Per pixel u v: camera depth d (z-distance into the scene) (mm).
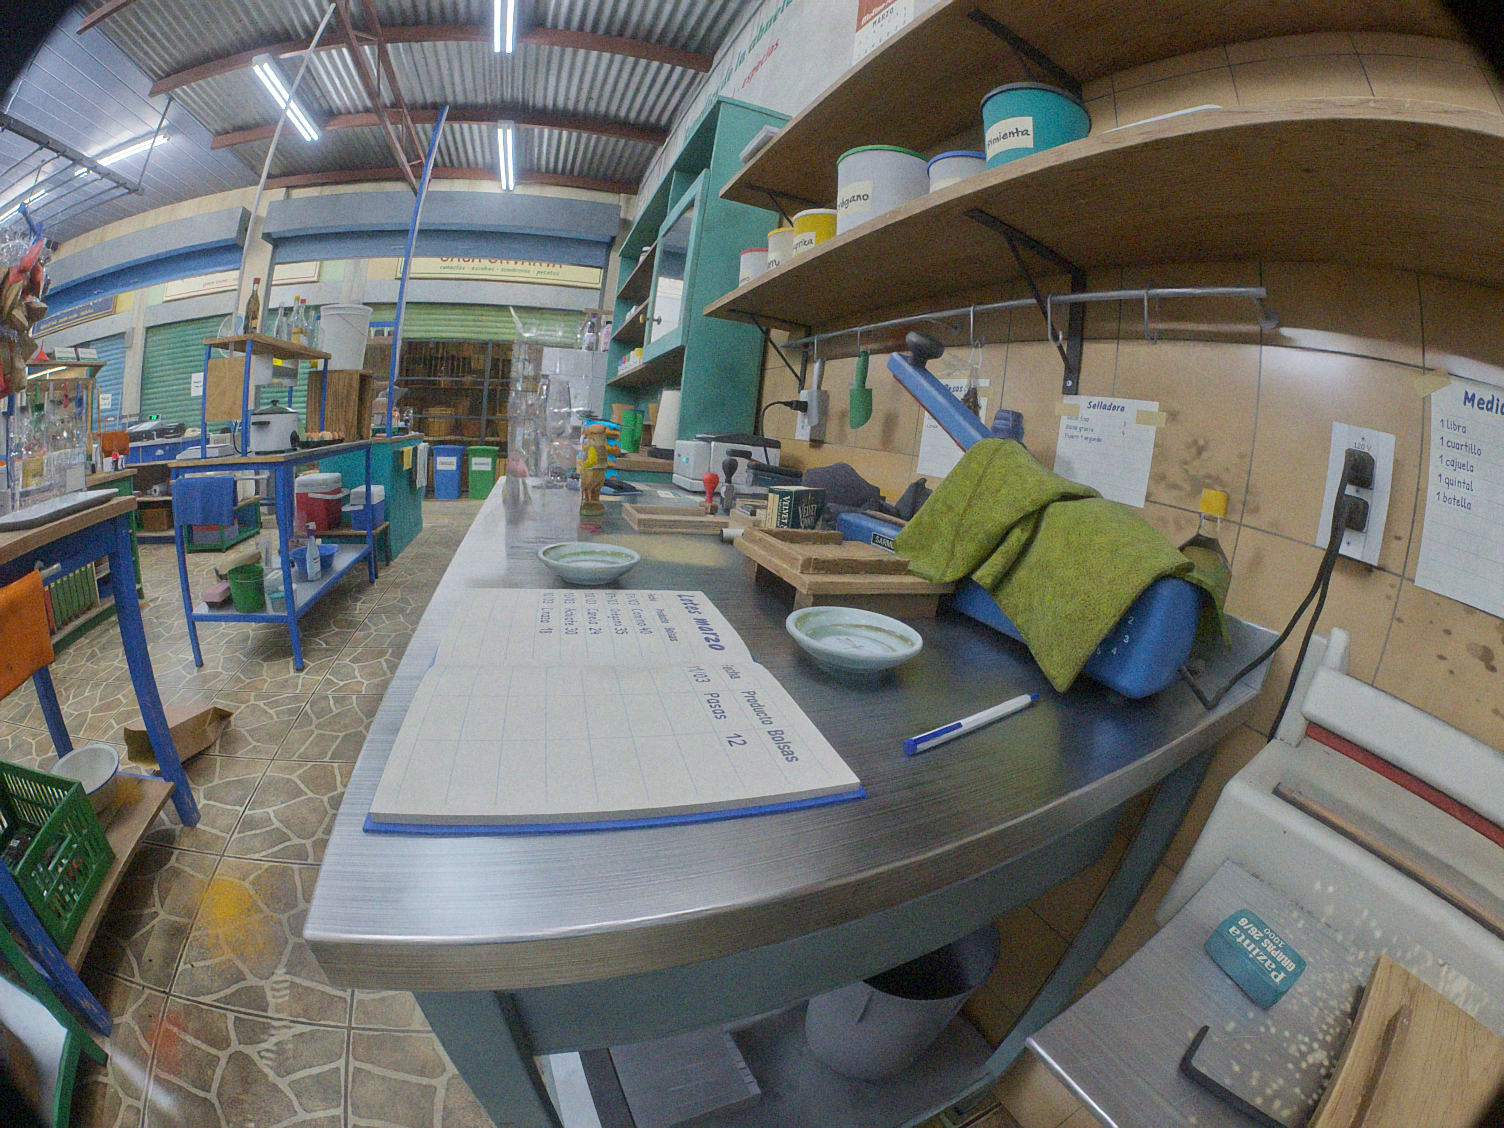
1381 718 166
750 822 202
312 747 1297
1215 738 336
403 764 185
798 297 1031
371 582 2781
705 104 2272
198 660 1461
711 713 269
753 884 169
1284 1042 107
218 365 1242
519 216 3620
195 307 3877
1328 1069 77
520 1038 192
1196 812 458
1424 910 100
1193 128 224
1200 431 468
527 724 233
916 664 384
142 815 619
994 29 434
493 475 6052
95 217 1459
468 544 565
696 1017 261
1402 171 100
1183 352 473
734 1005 270
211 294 3952
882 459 1043
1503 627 141
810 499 656
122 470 1573
